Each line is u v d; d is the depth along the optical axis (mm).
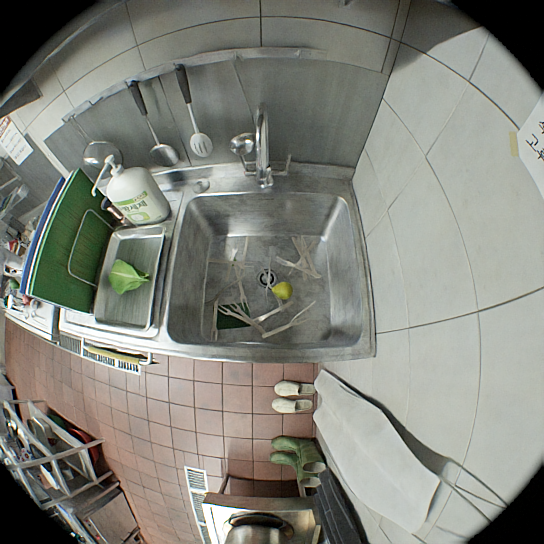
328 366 1055
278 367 1310
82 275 528
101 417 1106
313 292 878
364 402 523
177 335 605
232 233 947
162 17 127
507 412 93
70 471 620
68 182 422
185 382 1266
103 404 1151
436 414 242
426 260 339
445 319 280
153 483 939
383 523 199
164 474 992
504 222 143
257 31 226
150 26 141
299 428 1174
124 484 874
